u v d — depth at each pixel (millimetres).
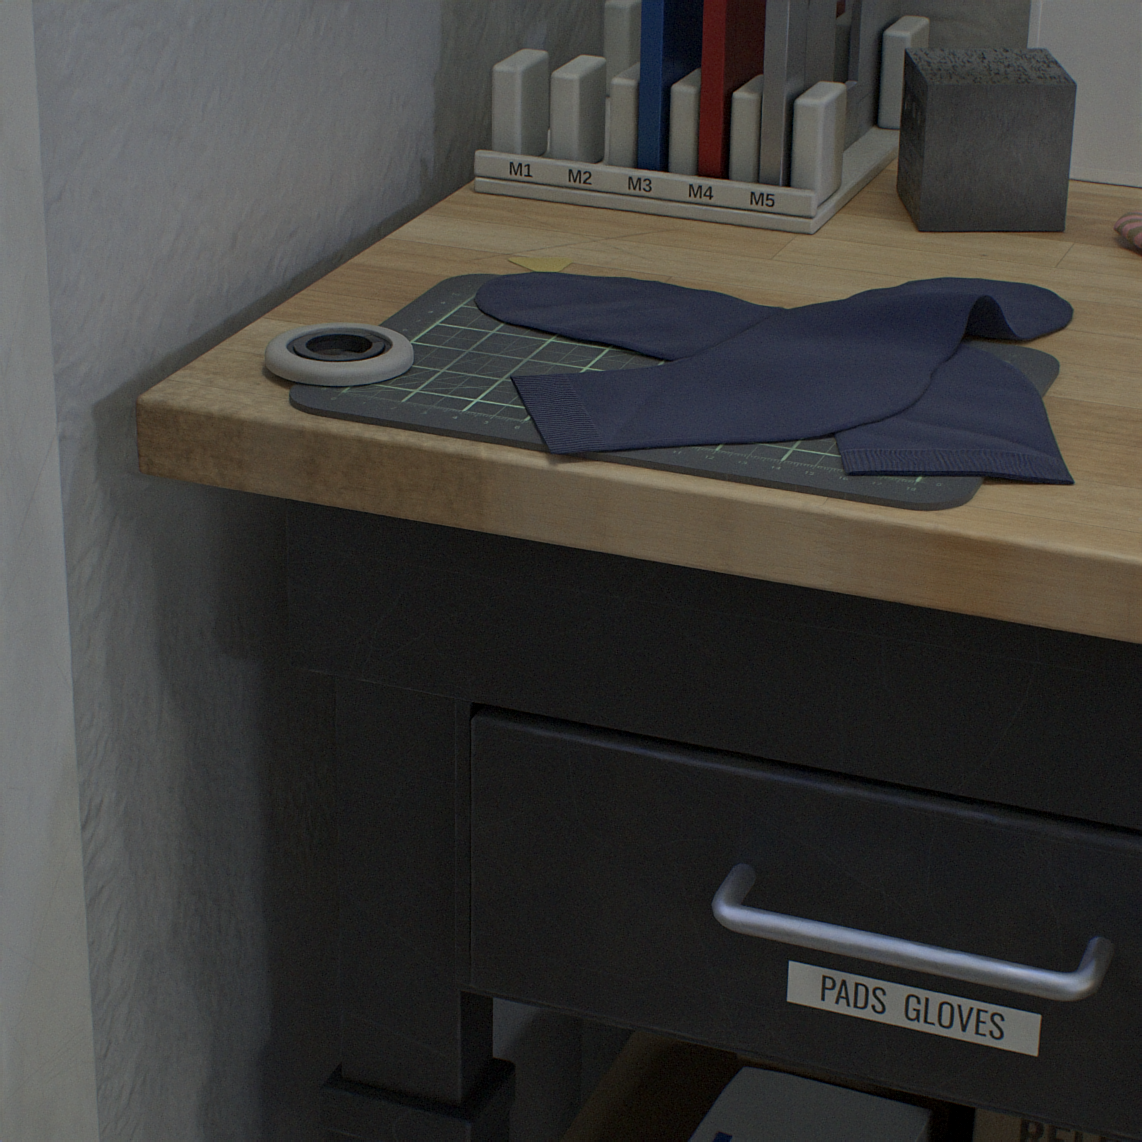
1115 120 1384
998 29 1499
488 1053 1266
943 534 998
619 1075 1565
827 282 1248
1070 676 1031
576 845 1133
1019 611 998
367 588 1129
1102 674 1026
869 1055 1118
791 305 1218
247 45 1190
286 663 1323
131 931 1218
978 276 1259
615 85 1335
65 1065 1147
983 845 1066
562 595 1097
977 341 1169
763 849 1102
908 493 1017
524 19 1472
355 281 1238
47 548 1069
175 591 1207
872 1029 1113
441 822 1192
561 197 1349
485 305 1195
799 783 1086
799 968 1115
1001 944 1078
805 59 1322
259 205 1224
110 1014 1212
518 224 1319
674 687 1094
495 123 1365
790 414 1080
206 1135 1321
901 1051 1112
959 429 1070
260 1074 1368
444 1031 1231
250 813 1311
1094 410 1107
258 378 1124
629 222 1325
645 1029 1163
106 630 1155
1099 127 1388
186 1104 1296
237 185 1202
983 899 1074
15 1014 1102
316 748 1370
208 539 1228
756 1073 1484
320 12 1250
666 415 1078
